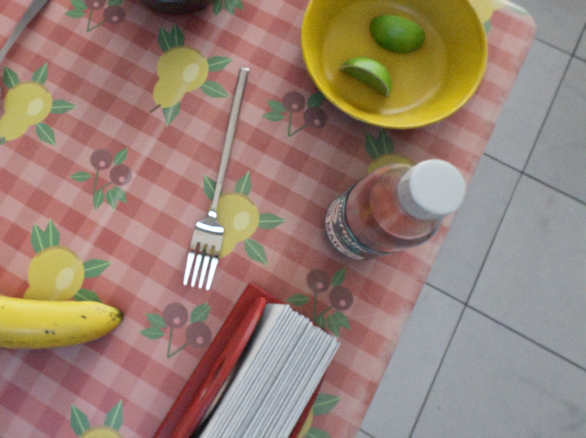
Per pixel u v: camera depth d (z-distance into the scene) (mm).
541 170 1169
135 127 419
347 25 431
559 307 1095
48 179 410
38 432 365
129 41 438
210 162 411
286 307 275
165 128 419
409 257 390
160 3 396
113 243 397
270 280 388
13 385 373
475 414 1047
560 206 1148
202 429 287
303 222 398
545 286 1106
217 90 426
